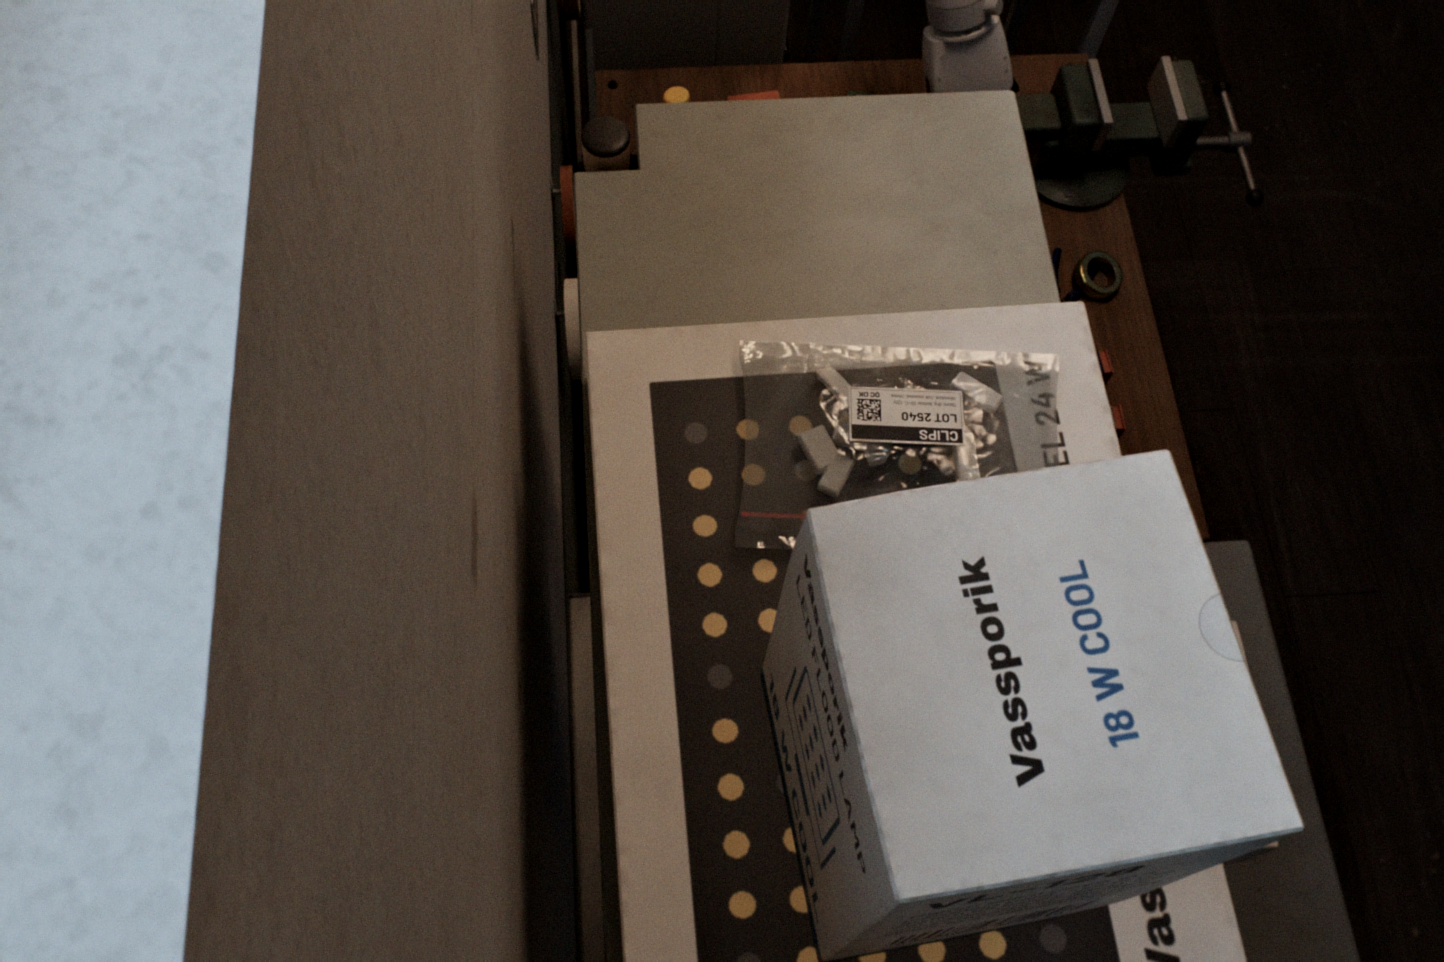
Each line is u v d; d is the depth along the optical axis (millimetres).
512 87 872
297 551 237
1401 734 2322
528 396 869
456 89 535
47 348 204
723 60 2072
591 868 1179
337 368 279
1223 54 2967
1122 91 2913
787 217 752
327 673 255
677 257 739
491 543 580
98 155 219
